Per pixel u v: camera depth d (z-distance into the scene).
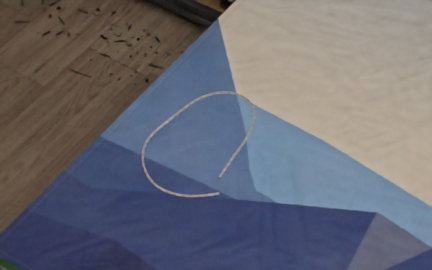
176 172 1.615
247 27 1.830
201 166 1.623
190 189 1.593
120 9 3.047
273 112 1.700
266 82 1.744
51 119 2.762
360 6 1.871
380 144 1.658
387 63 1.778
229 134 1.667
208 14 2.851
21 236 1.531
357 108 1.708
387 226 1.554
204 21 2.878
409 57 1.788
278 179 1.609
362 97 1.725
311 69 1.765
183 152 1.641
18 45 2.942
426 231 1.549
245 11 1.857
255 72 1.758
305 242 1.532
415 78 1.755
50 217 1.554
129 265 1.501
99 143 1.650
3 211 2.562
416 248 1.528
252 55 1.785
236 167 1.623
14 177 2.632
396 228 1.551
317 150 1.648
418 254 1.522
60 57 2.914
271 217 1.561
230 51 1.790
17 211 2.563
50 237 1.531
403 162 1.635
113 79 2.862
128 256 1.511
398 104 1.716
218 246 1.525
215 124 1.681
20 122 2.754
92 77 2.865
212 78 1.748
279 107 1.707
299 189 1.597
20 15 3.023
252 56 1.783
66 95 2.820
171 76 1.749
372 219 1.562
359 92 1.732
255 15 1.851
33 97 2.813
